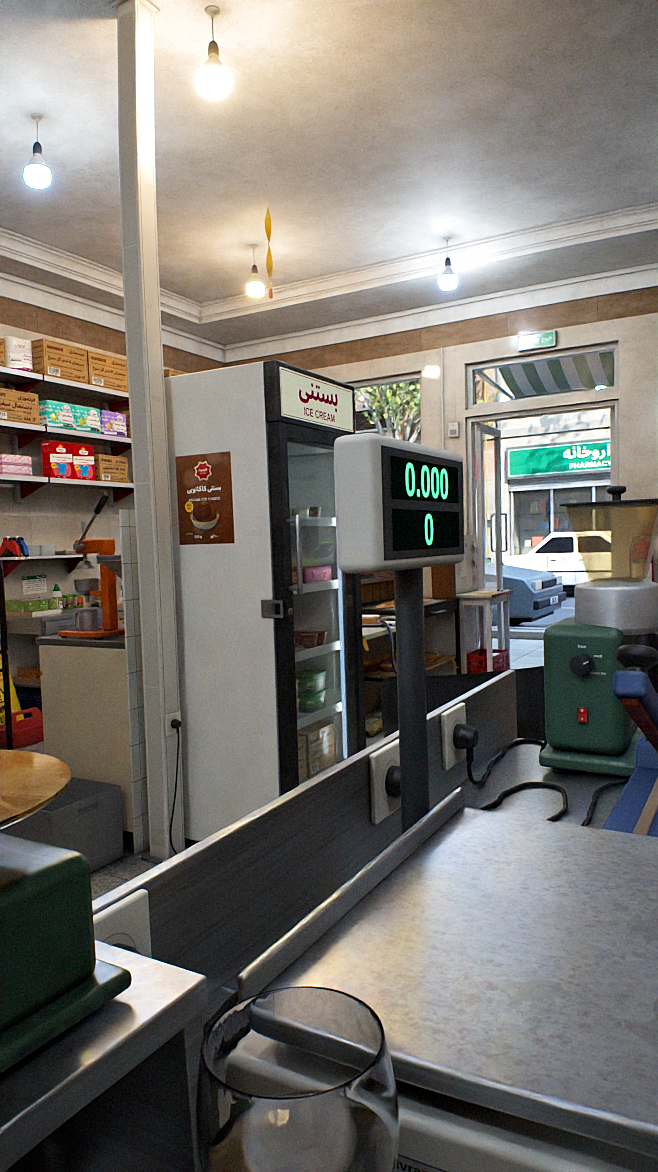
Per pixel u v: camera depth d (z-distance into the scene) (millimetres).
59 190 4518
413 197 4806
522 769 1252
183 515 3093
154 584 2993
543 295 6149
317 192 4695
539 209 5034
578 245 5319
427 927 506
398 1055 381
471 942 486
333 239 5440
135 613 3133
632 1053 371
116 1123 406
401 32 3160
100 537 6316
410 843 619
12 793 328
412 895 552
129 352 2972
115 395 6016
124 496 6306
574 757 1202
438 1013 413
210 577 3048
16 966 319
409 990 436
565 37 3199
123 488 6179
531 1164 343
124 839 3309
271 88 3561
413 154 4255
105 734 3187
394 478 606
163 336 6961
